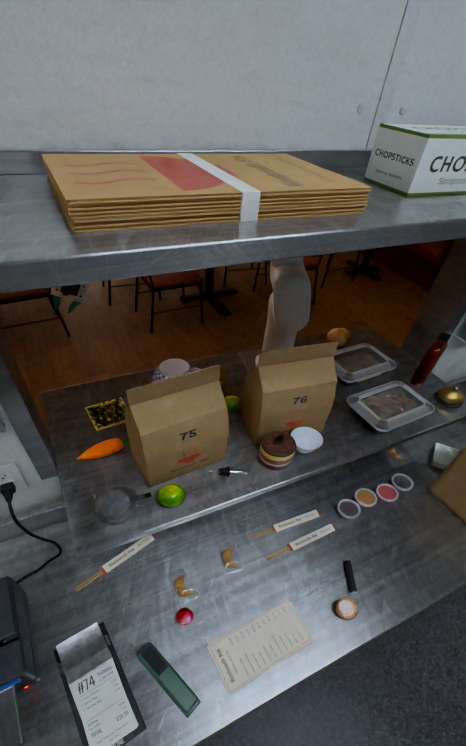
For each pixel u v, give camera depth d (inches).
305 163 21.27
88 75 18.63
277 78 22.06
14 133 18.97
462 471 43.23
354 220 17.97
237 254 15.39
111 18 17.63
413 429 45.35
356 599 37.92
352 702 57.00
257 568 39.54
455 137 20.67
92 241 13.82
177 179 16.57
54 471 37.42
